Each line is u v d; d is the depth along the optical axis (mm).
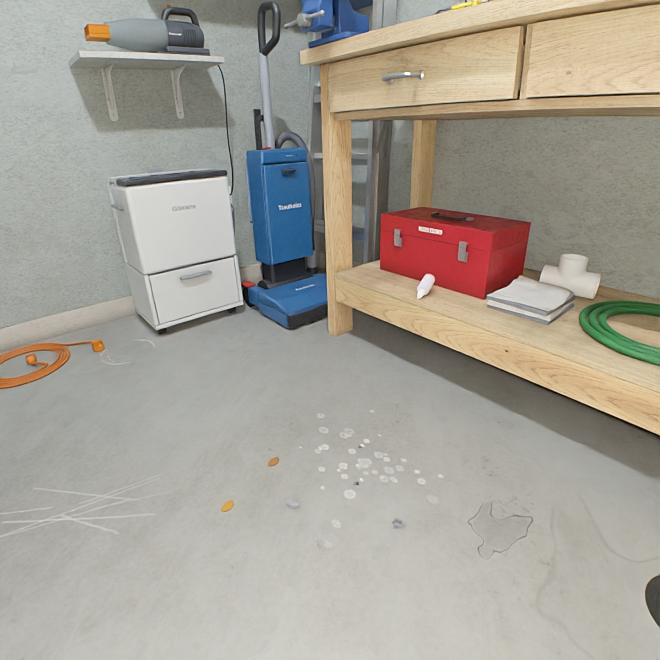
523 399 1127
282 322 1586
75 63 1298
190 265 1632
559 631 588
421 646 583
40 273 1507
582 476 864
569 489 835
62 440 1029
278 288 1690
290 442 1005
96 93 1432
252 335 1549
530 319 1012
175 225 1441
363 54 1032
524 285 1119
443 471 900
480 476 882
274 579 688
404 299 1190
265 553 734
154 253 1426
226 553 735
